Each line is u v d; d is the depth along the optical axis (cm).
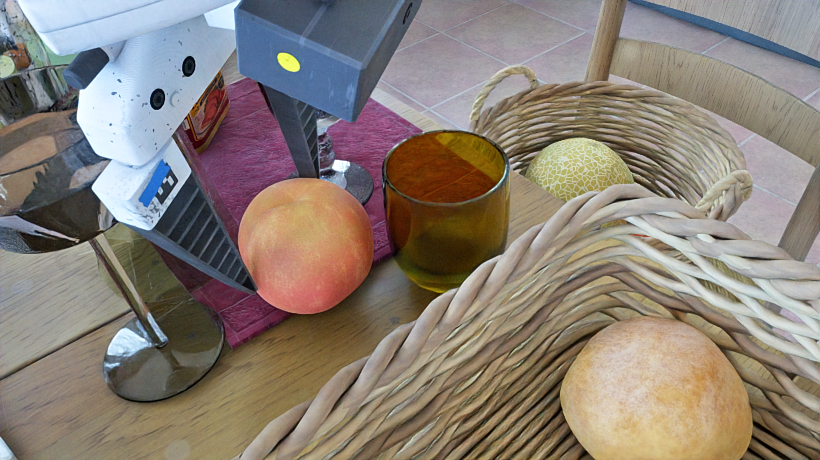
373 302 44.0
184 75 26.8
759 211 160.6
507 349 35.8
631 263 38.1
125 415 38.6
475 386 34.7
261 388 39.4
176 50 25.9
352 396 28.6
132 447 37.0
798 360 33.0
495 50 227.7
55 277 47.4
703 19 230.1
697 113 82.3
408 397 31.0
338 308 43.7
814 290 31.3
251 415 38.1
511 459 34.4
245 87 65.0
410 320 42.6
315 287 39.1
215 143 58.0
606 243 46.8
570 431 35.5
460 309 31.6
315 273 38.7
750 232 155.5
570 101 90.0
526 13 247.6
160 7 17.5
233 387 39.6
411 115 60.4
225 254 34.9
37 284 47.0
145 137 25.7
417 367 30.7
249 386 39.6
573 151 82.7
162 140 26.6
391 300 44.0
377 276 45.7
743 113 87.3
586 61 218.7
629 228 37.3
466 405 35.0
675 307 37.2
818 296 31.2
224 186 53.4
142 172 27.1
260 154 56.4
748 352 34.6
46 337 43.3
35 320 44.5
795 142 82.4
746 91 86.0
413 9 25.4
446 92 209.3
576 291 43.7
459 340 32.2
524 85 209.7
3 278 47.6
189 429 37.7
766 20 81.3
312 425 27.5
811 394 33.7
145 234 29.8
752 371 35.7
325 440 28.8
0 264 48.7
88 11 16.9
